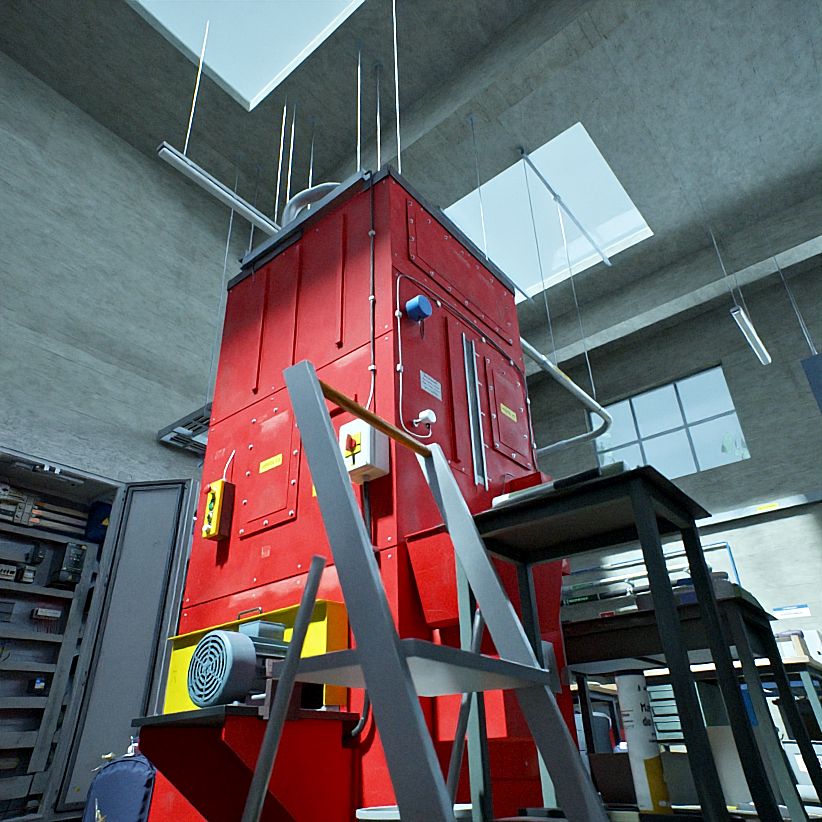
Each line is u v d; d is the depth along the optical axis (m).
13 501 4.273
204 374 6.240
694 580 1.331
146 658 3.962
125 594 4.169
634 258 8.107
